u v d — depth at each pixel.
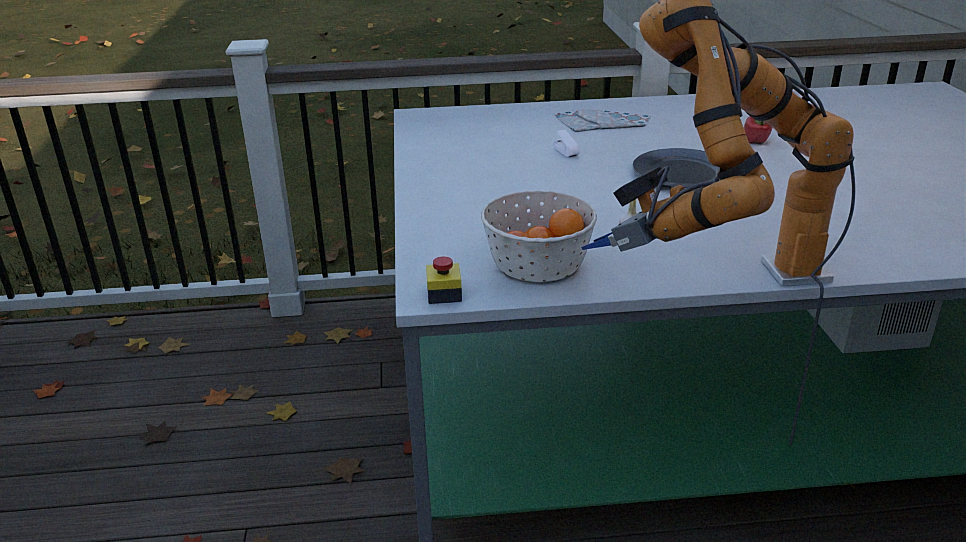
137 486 2.403
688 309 1.699
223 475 2.435
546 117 2.633
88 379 2.863
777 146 2.372
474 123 2.599
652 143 2.414
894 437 2.165
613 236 1.513
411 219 2.009
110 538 2.233
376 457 2.487
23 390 2.815
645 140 2.437
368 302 3.264
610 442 2.173
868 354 2.487
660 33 1.368
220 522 2.274
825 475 2.050
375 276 3.180
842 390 2.340
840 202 2.038
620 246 1.507
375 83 2.816
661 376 2.415
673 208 1.423
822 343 2.542
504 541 2.194
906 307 2.430
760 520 2.238
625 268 1.775
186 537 2.226
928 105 2.652
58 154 2.840
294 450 2.523
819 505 2.280
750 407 2.284
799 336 2.578
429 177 2.232
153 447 2.550
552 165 2.286
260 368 2.896
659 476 2.060
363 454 2.500
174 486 2.400
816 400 2.304
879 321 2.446
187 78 2.724
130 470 2.462
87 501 2.355
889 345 2.494
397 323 1.639
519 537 2.205
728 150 1.328
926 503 2.278
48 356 2.988
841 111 2.620
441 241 1.904
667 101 2.745
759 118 1.525
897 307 2.427
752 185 1.312
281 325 3.141
